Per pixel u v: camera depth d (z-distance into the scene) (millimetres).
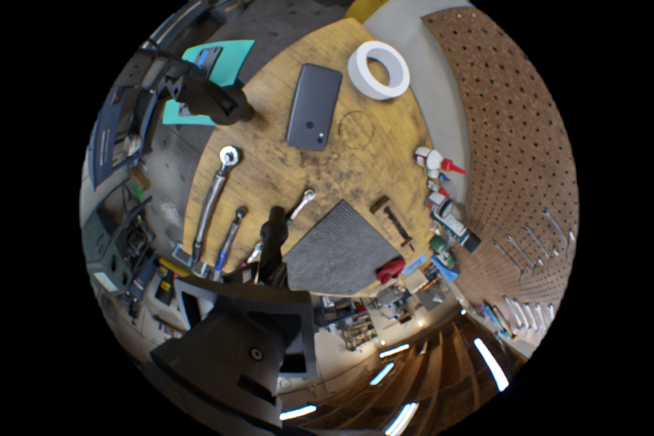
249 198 222
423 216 422
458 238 296
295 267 374
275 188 227
